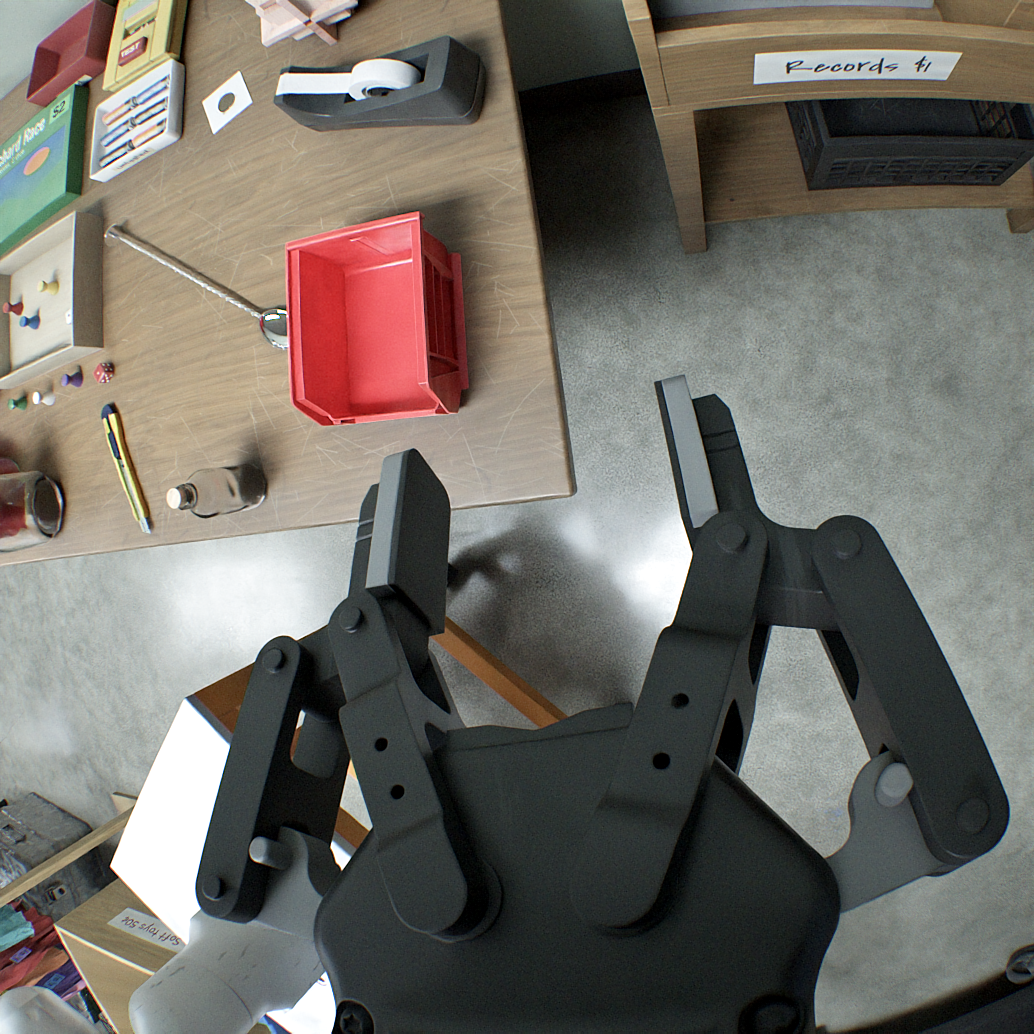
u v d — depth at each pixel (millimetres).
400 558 138
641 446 1235
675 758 89
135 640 1640
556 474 504
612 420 1243
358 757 107
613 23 882
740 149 968
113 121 568
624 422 1238
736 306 1156
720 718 92
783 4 514
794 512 1178
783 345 1144
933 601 1124
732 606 105
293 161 527
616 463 1251
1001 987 1137
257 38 522
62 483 650
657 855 80
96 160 571
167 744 663
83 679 1737
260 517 576
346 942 94
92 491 636
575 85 1092
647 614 1272
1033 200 835
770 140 952
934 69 447
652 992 76
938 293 1049
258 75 526
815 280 1111
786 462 1170
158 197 571
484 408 511
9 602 1815
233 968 538
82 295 575
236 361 564
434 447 525
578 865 83
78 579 1681
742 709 107
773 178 962
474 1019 80
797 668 1209
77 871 1760
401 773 102
